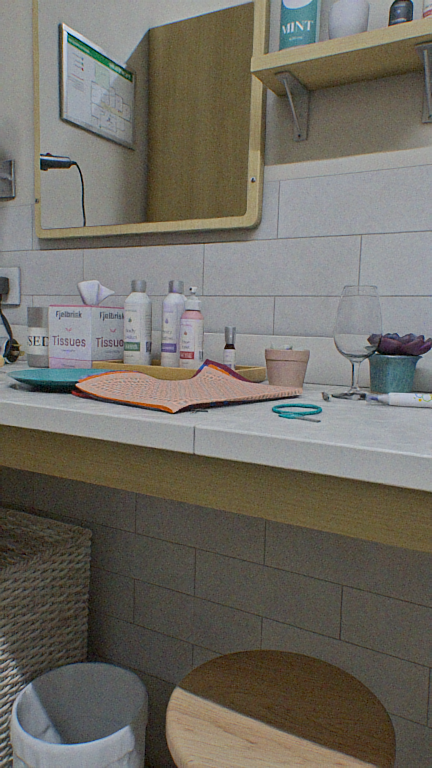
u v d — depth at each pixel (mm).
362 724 757
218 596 1164
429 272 925
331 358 997
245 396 718
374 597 1010
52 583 1107
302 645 1083
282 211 1037
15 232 1359
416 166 923
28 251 1344
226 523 1142
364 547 1011
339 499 535
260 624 1123
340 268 994
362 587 1019
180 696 798
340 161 980
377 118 947
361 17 880
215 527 1155
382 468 483
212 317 1122
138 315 1047
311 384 1003
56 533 1254
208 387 794
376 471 486
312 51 879
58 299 1311
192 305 982
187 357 986
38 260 1331
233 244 1088
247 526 1120
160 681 1252
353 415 662
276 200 1040
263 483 572
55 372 930
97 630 1329
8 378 953
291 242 1033
